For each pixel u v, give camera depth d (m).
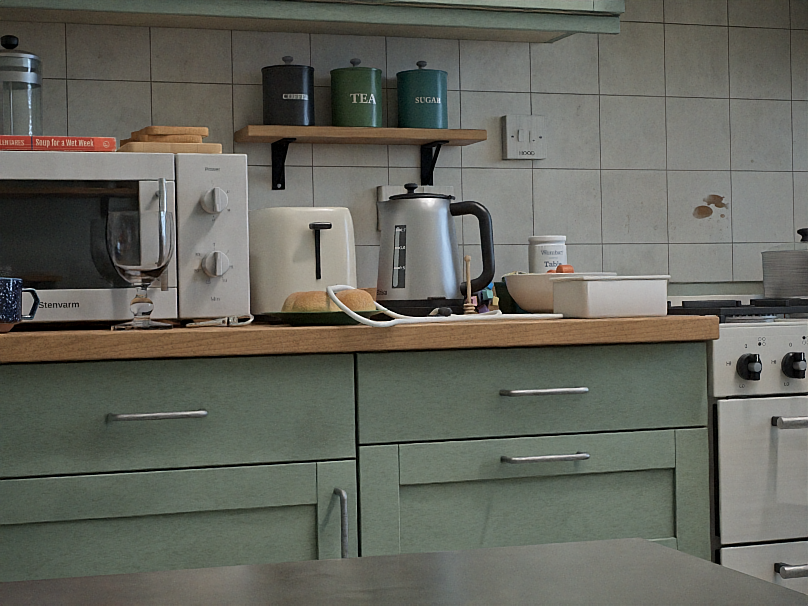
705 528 2.428
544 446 2.334
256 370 2.182
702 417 2.427
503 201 2.935
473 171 2.914
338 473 2.223
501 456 2.310
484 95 2.922
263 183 2.776
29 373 2.076
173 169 2.285
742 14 3.114
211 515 2.168
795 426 2.400
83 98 2.667
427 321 2.287
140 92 2.701
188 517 2.157
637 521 2.396
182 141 2.337
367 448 2.238
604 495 2.377
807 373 2.484
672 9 3.060
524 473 2.323
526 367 2.324
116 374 2.115
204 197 2.279
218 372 2.164
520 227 2.947
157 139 2.328
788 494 2.457
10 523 2.067
